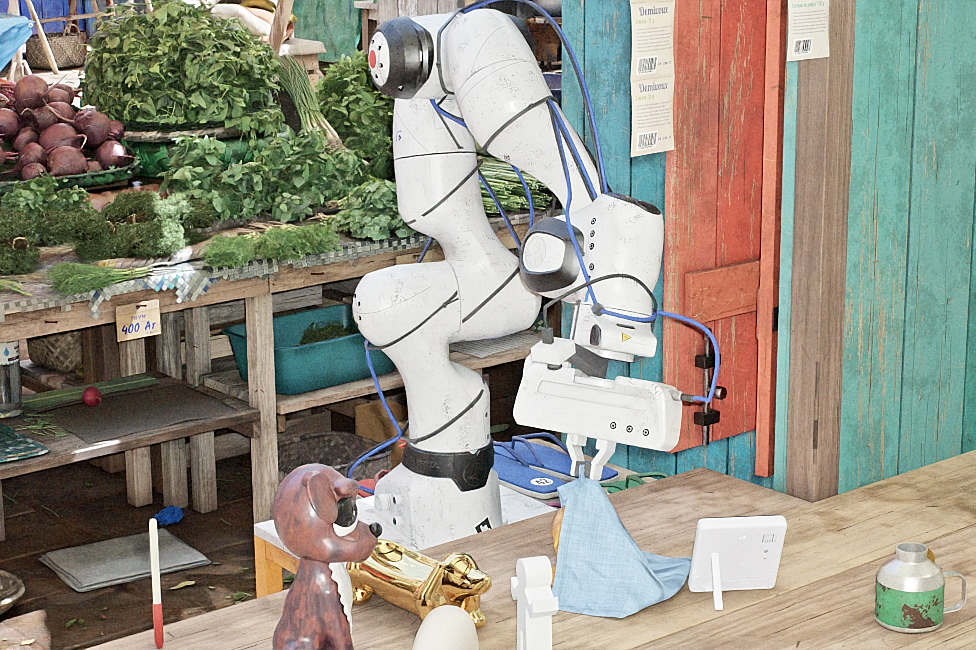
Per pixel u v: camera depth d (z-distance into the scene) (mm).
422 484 2722
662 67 2206
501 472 3594
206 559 4902
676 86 2618
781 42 2502
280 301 5653
